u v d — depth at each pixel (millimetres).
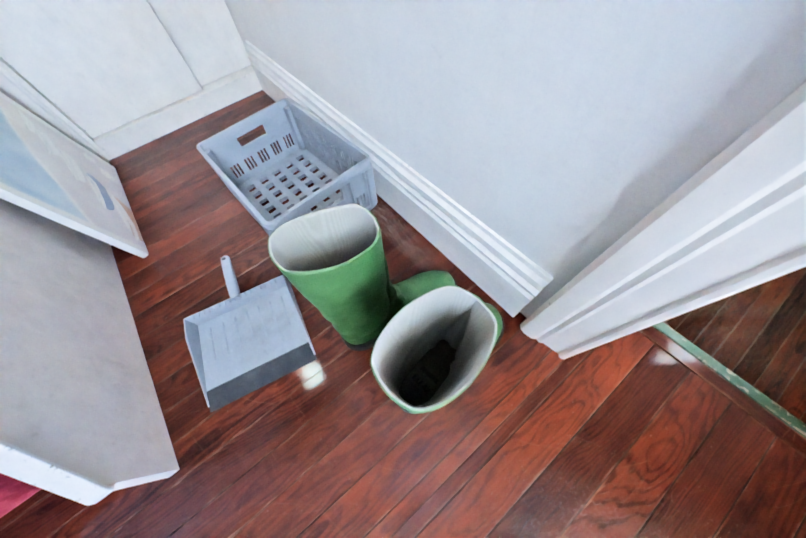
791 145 179
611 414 506
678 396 510
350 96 654
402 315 261
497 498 462
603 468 470
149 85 954
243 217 818
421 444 508
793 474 446
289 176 869
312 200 604
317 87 769
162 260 766
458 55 367
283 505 482
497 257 538
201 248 775
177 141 1031
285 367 593
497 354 573
